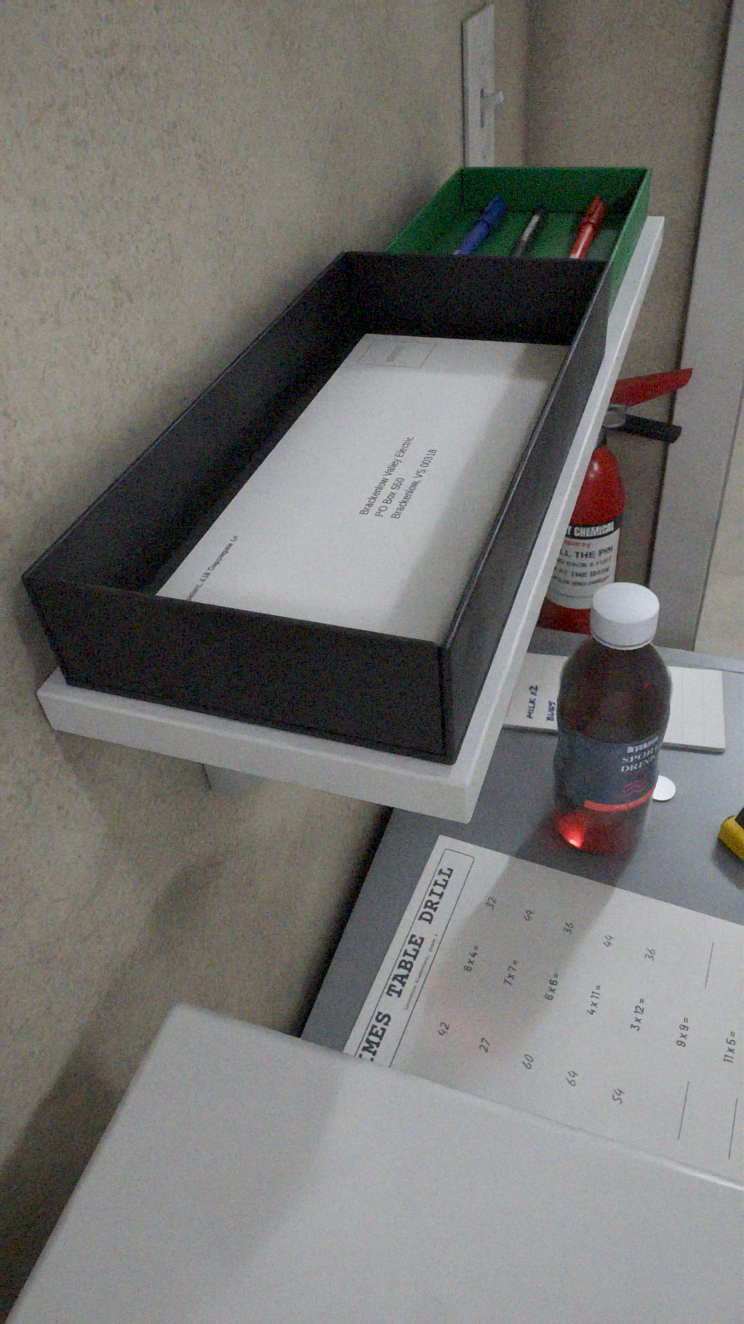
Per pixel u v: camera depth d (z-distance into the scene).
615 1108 0.530
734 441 0.939
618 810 0.618
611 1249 0.231
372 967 0.610
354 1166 0.251
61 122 0.268
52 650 0.286
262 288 0.401
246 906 0.497
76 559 0.288
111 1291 0.234
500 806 0.699
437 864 0.664
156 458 0.321
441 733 0.250
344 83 0.445
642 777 0.605
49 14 0.257
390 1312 0.226
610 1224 0.235
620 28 0.743
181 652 0.265
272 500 0.350
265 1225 0.242
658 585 1.071
